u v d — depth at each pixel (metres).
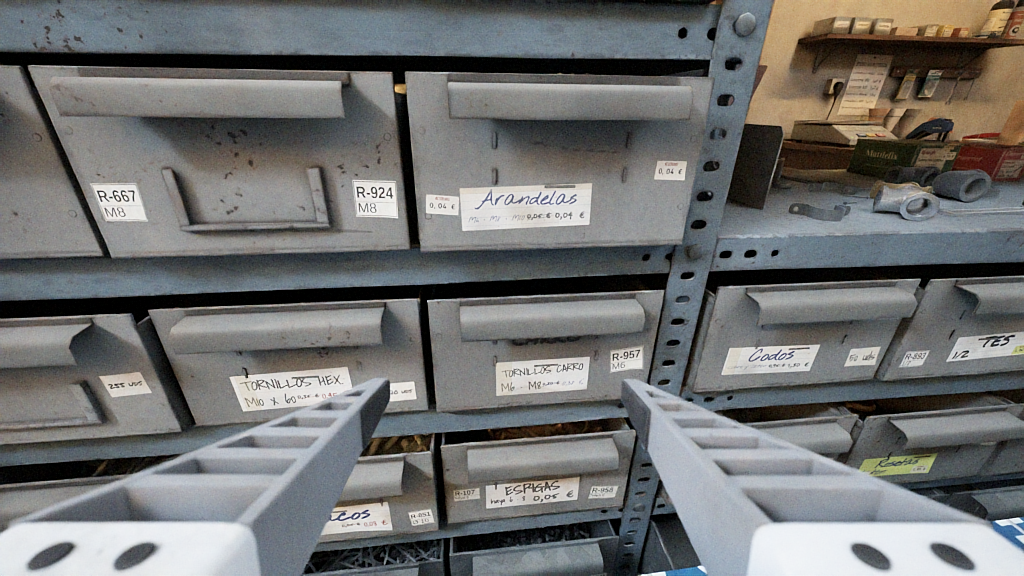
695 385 0.411
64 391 0.328
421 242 0.299
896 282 0.382
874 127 1.788
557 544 0.485
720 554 0.071
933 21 1.972
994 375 0.469
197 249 0.288
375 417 0.115
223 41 0.252
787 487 0.071
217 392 0.352
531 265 0.342
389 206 0.290
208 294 0.383
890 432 0.466
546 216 0.301
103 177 0.262
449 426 0.407
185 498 0.071
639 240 0.319
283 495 0.069
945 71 2.065
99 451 0.372
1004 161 0.627
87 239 0.282
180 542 0.057
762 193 0.443
